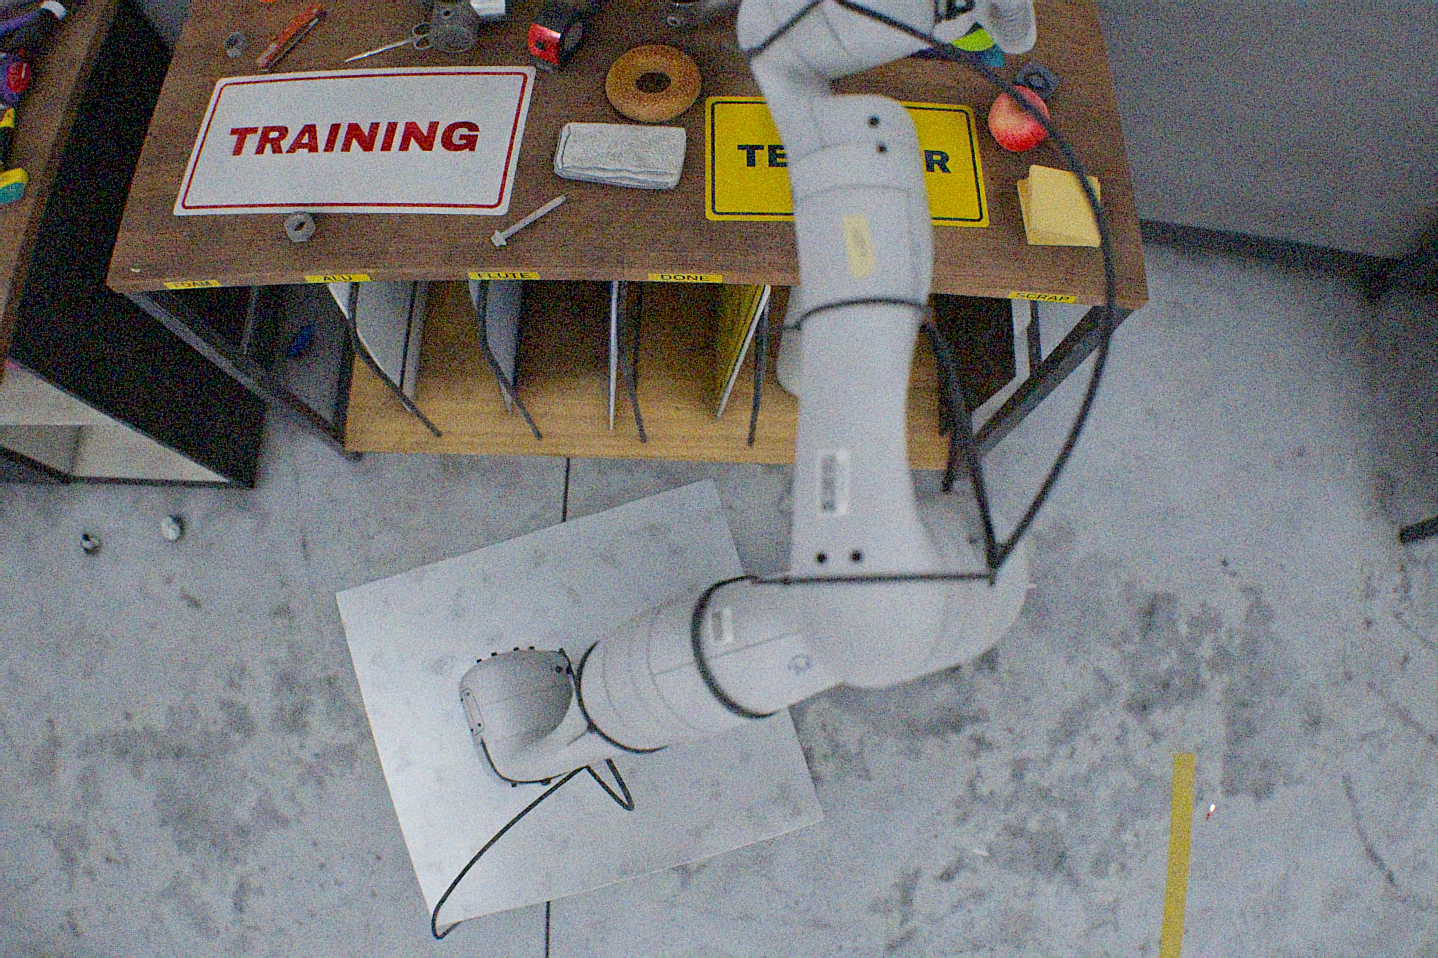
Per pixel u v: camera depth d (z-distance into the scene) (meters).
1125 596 1.847
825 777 1.785
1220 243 1.958
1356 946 1.666
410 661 1.103
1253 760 1.769
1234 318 1.971
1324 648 1.813
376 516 1.897
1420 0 1.064
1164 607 1.841
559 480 1.909
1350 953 1.663
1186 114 1.514
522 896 1.046
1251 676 1.806
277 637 1.848
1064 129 1.046
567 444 1.810
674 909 1.735
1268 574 1.850
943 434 1.785
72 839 1.752
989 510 0.478
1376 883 1.695
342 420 1.825
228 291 1.741
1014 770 1.780
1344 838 1.723
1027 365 1.949
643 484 1.905
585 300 1.869
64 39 1.160
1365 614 1.826
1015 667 1.822
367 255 1.019
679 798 1.069
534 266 1.012
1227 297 1.982
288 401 1.549
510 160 1.040
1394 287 1.869
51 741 1.798
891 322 0.466
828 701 1.815
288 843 1.760
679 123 1.048
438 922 1.038
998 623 0.485
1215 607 1.838
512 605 1.116
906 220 0.475
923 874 1.742
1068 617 1.841
